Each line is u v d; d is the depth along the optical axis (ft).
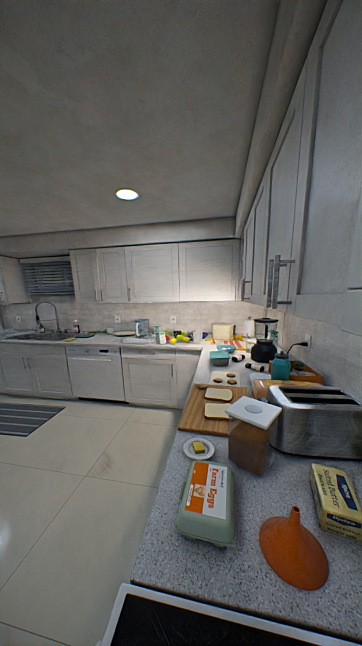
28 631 2.379
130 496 3.968
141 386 6.821
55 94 2.267
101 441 5.499
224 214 5.713
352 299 0.563
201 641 0.876
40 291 8.772
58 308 8.961
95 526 3.458
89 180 3.939
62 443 5.450
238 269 6.286
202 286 6.620
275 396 2.008
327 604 0.983
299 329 4.374
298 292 1.588
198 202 4.950
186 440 2.117
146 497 3.942
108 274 7.123
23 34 1.748
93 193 4.433
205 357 4.953
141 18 1.661
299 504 1.452
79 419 6.514
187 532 1.209
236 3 1.585
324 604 0.983
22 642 2.303
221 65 2.011
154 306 8.132
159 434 5.737
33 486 4.216
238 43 1.837
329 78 1.190
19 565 2.970
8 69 2.012
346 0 1.035
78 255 7.178
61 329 9.163
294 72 1.581
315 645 0.861
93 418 6.554
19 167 3.513
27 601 2.615
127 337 7.584
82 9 1.603
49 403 7.541
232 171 3.735
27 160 3.339
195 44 1.839
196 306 7.823
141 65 1.998
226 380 3.585
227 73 2.084
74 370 7.165
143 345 6.332
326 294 1.194
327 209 1.195
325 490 1.376
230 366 4.295
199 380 3.612
